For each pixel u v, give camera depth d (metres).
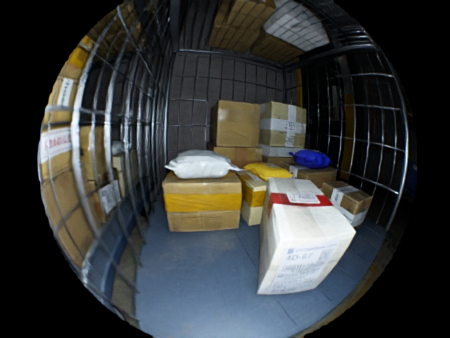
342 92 1.561
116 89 0.597
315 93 3.334
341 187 0.343
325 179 0.416
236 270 0.216
